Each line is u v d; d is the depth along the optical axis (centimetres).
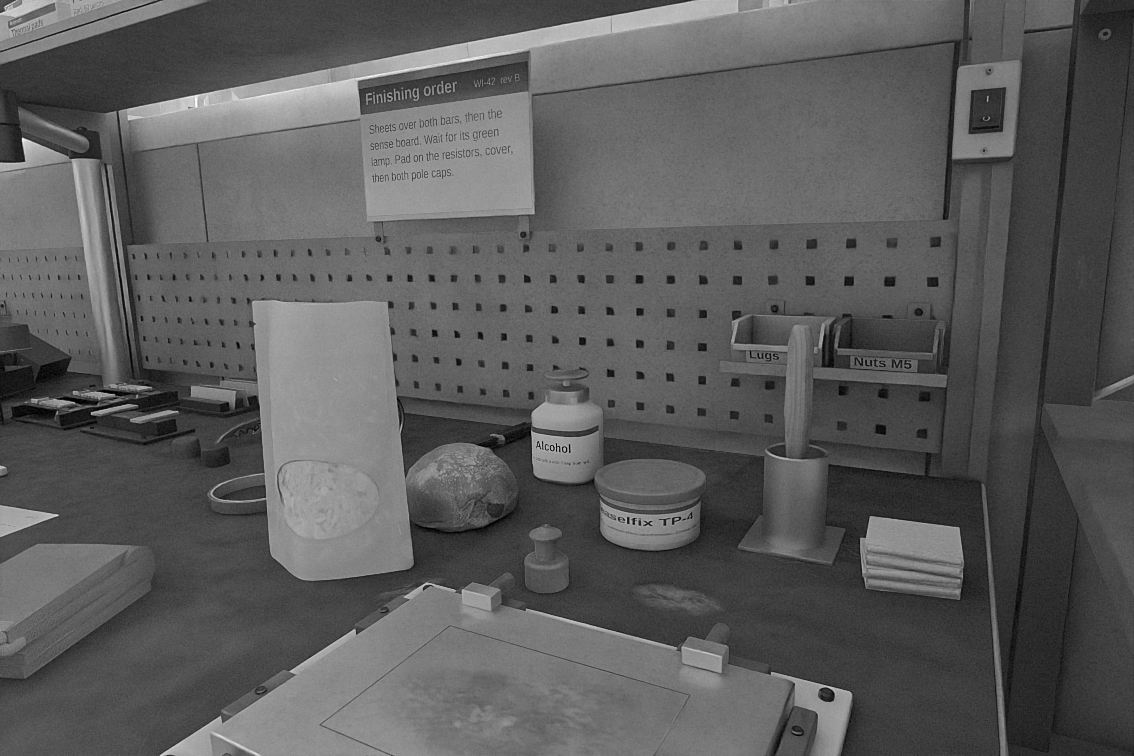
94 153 114.4
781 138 77.7
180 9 72.4
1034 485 67.7
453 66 89.5
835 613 45.6
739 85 78.8
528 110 85.5
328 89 107.0
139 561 50.4
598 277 86.0
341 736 31.9
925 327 68.9
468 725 32.4
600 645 38.8
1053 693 69.9
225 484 70.2
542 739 31.4
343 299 106.7
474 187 91.1
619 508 55.8
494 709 33.6
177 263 124.2
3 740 35.1
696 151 82.4
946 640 42.2
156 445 88.5
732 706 33.4
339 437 50.4
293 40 84.4
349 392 49.9
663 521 54.9
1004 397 71.9
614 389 87.6
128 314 132.7
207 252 119.8
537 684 35.5
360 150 106.1
